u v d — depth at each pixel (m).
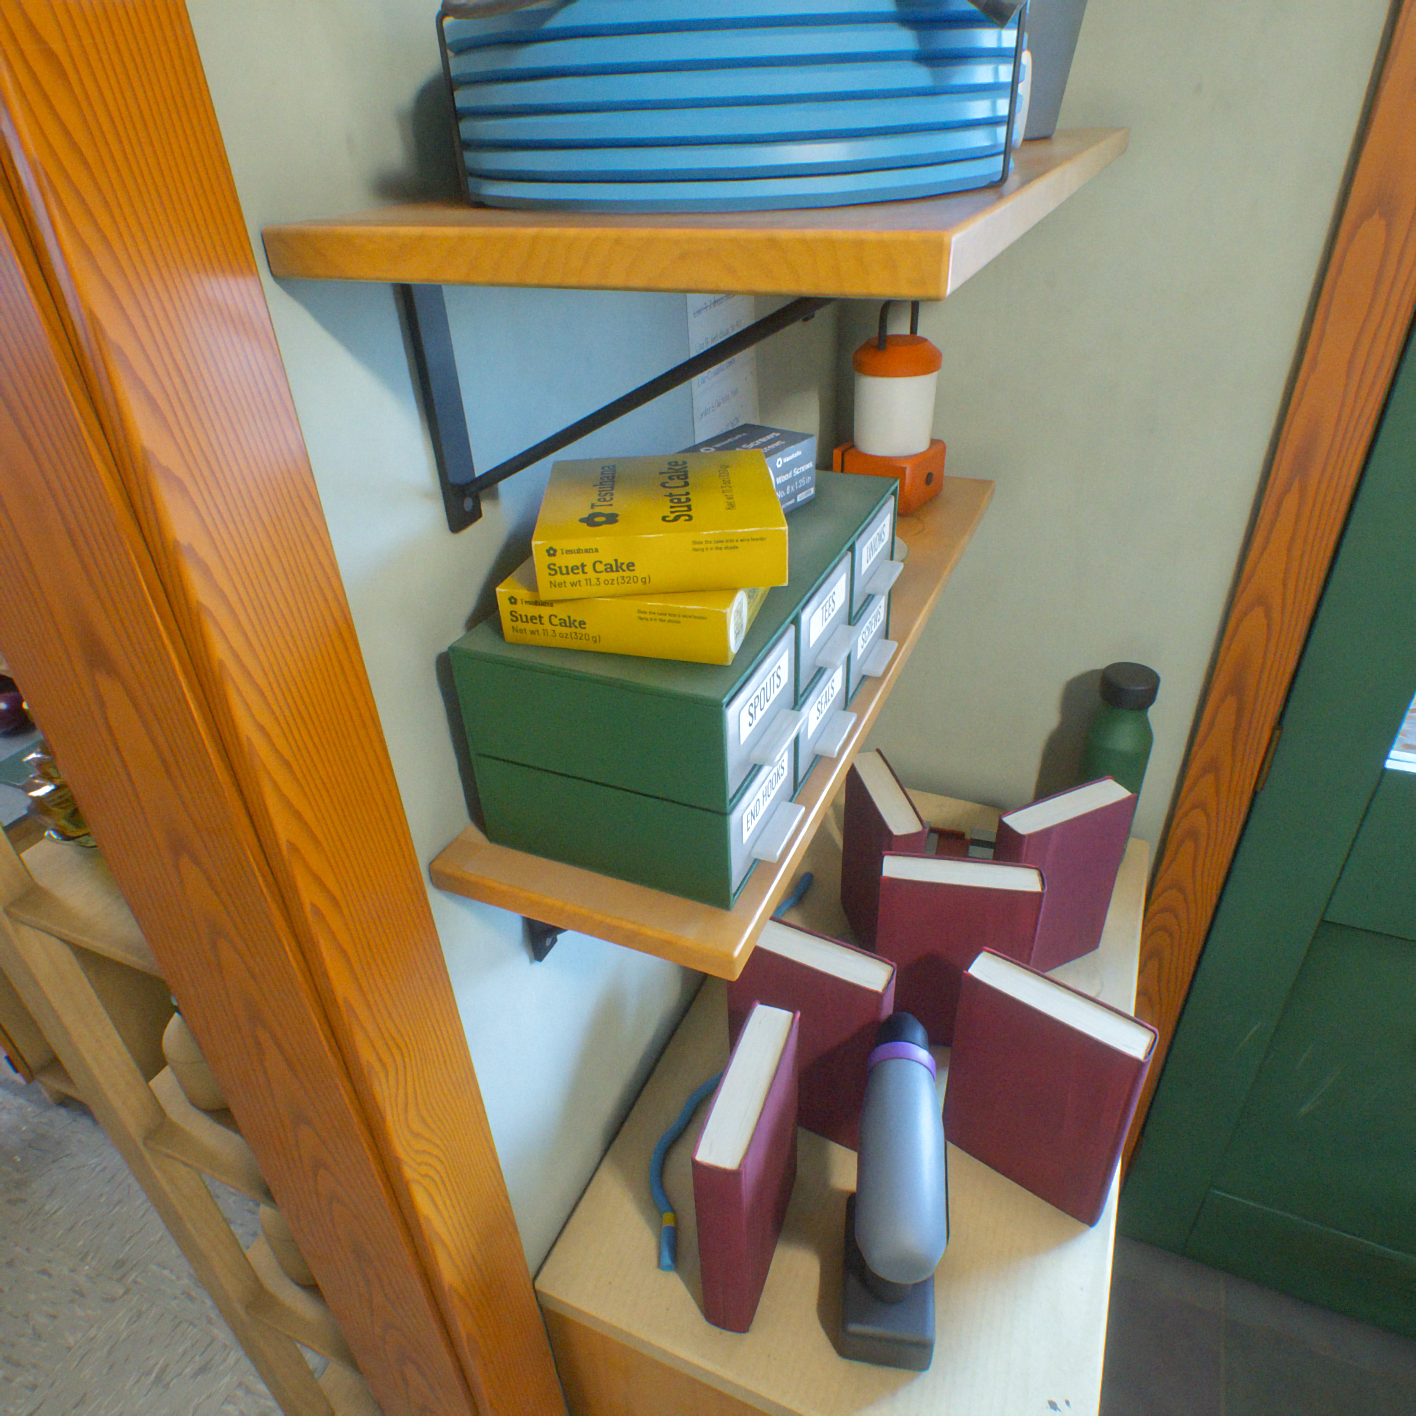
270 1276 1.215
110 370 0.327
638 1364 0.814
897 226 0.301
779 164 0.346
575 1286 0.805
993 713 1.272
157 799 0.454
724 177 0.351
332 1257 0.699
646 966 0.924
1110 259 0.957
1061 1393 0.725
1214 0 0.829
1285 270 0.904
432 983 0.570
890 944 0.928
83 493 0.357
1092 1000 0.760
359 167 0.428
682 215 0.356
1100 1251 0.812
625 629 0.485
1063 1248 0.816
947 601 1.217
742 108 0.339
